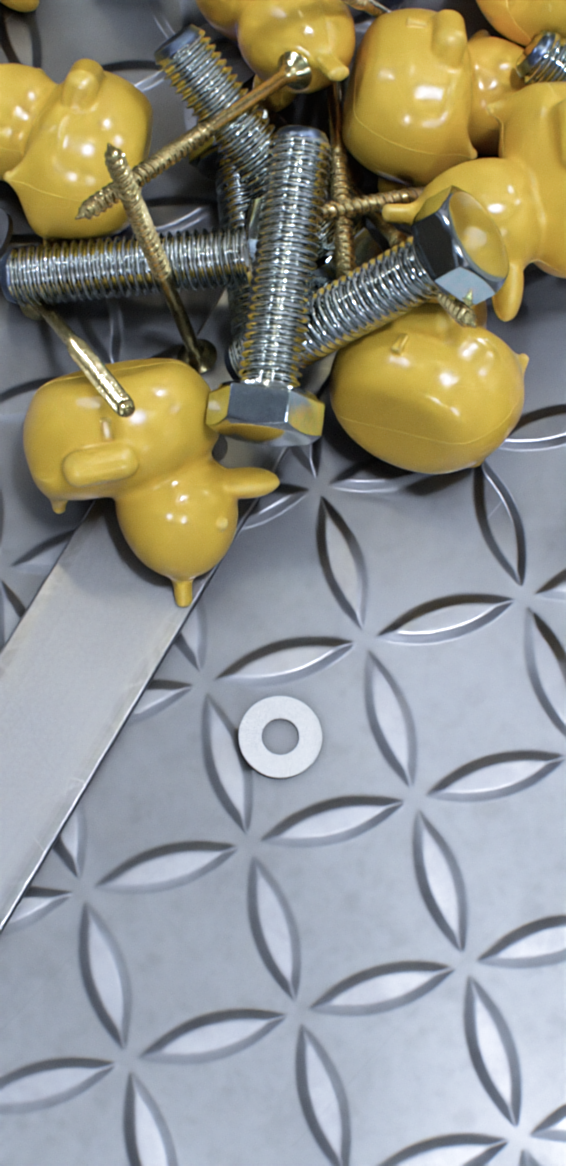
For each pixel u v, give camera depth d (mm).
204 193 478
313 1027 427
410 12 459
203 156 465
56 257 452
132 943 431
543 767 443
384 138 452
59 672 444
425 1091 424
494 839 439
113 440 424
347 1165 420
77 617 448
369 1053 426
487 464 462
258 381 418
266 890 435
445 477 460
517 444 463
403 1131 422
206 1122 422
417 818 440
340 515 457
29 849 434
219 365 464
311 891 435
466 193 421
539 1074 426
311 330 434
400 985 430
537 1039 428
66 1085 423
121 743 442
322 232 456
